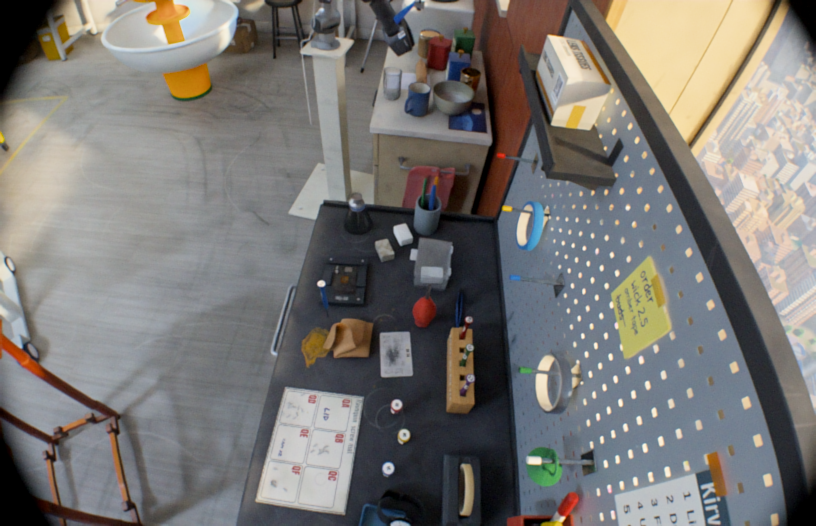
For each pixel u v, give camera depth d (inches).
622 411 14.90
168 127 98.43
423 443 27.22
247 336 66.44
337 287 33.65
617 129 17.35
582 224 20.34
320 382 29.12
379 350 31.07
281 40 131.94
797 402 7.74
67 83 109.76
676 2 21.68
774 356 8.43
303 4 128.02
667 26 22.95
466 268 36.73
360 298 33.02
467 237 39.06
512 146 45.24
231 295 70.84
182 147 94.00
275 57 123.10
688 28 22.84
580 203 20.80
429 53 60.37
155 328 65.41
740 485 18.19
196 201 83.69
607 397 16.16
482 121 54.34
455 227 39.72
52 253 72.06
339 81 65.45
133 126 97.84
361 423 27.64
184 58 88.27
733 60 23.99
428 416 28.37
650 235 14.32
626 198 16.23
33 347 58.79
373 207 39.71
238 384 61.41
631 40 23.99
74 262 71.42
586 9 21.07
